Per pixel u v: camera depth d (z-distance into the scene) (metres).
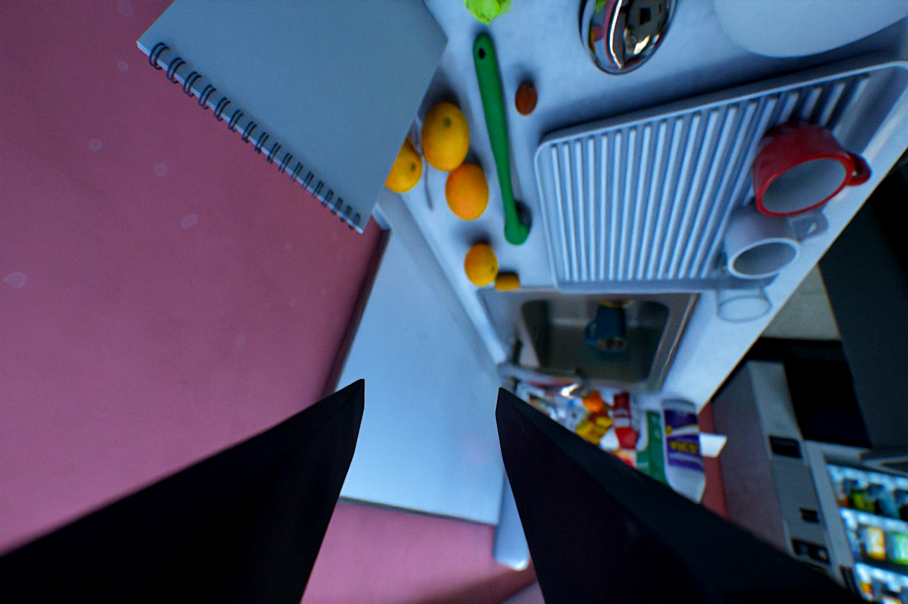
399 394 0.502
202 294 0.264
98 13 0.209
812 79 0.250
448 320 0.669
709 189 0.353
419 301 0.559
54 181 0.192
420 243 0.559
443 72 0.343
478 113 0.369
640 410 0.983
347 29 0.243
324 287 0.382
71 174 0.198
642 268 0.478
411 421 0.534
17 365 0.179
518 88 0.323
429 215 0.531
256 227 0.306
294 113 0.214
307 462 0.062
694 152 0.335
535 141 0.377
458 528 0.752
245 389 0.296
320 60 0.228
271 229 0.320
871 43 0.242
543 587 0.073
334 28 0.236
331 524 0.392
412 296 0.538
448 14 0.300
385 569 0.492
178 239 0.249
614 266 0.504
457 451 0.711
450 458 0.677
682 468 0.779
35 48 0.185
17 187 0.179
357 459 0.414
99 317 0.209
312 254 0.366
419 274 0.559
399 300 0.502
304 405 0.356
